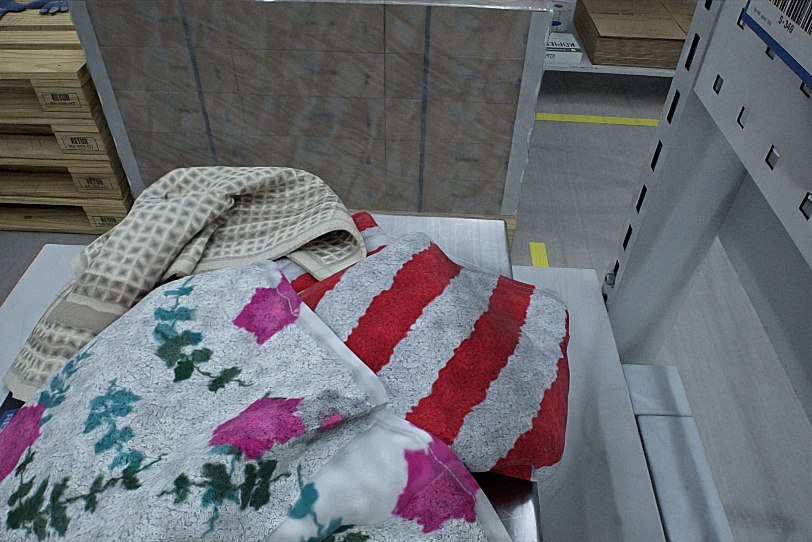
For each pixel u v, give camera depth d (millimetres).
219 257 372
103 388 254
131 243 347
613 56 2479
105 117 1686
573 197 2126
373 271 297
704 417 1460
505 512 261
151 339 276
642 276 469
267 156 1694
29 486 230
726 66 318
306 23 1422
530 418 262
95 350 281
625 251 465
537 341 313
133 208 373
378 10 1394
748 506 1289
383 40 1445
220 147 1681
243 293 305
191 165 1728
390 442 241
